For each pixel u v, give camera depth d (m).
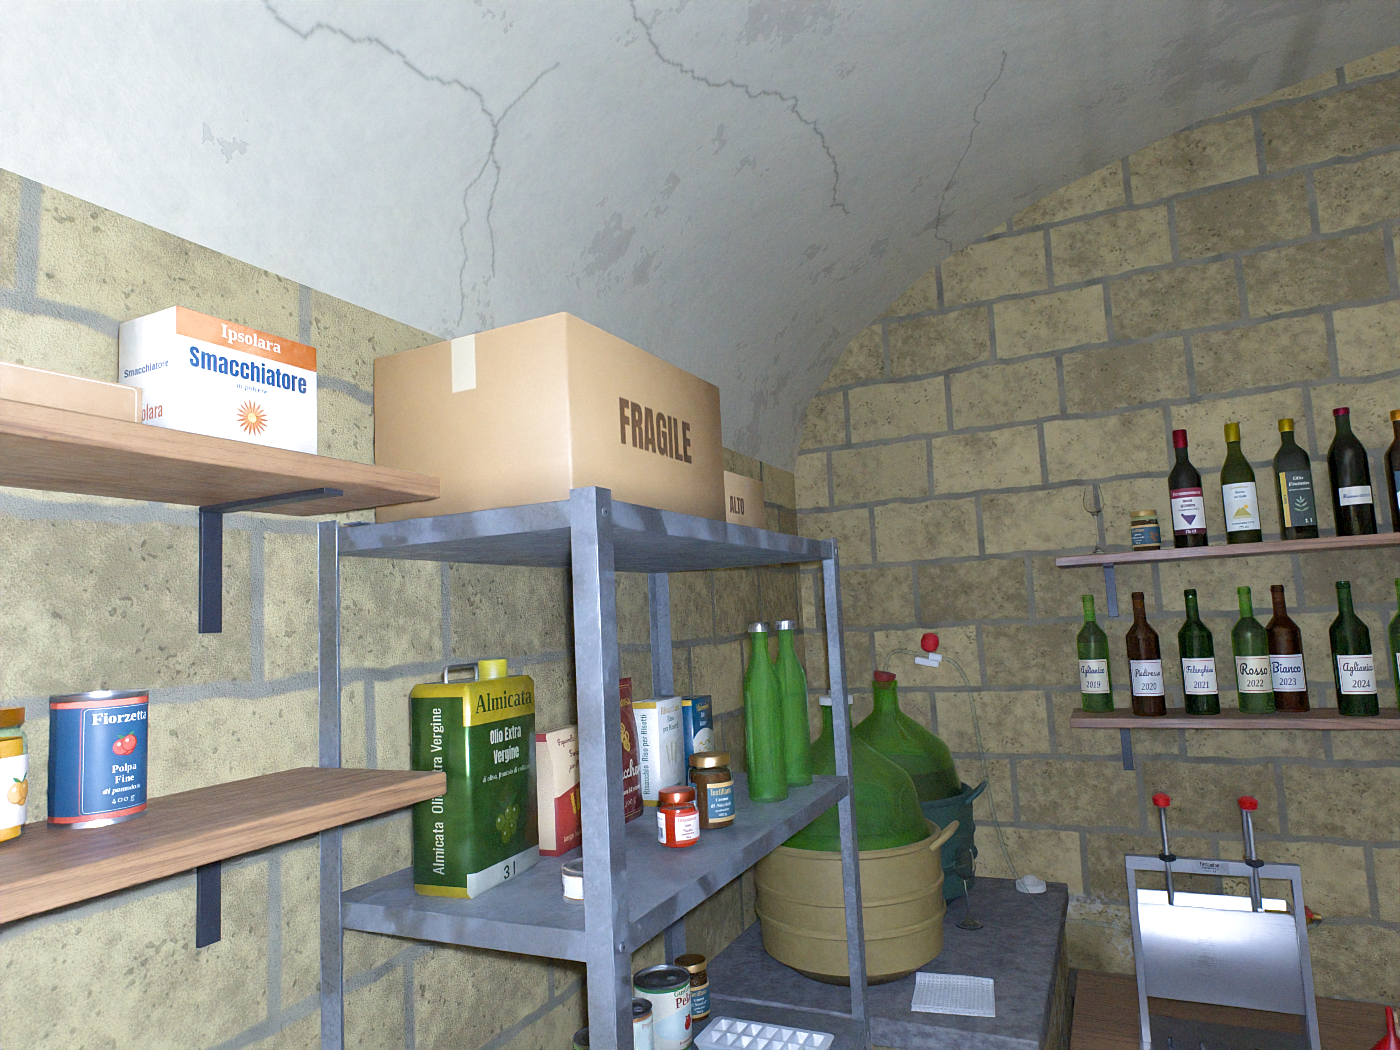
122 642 0.855
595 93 1.377
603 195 1.523
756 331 2.215
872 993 1.715
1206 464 2.259
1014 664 2.426
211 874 0.907
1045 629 2.398
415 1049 1.144
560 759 1.177
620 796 0.886
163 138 0.915
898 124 1.883
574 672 1.552
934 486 2.555
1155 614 2.285
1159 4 1.810
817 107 1.713
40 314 0.814
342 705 1.087
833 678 1.651
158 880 0.865
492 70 1.217
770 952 1.818
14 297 0.796
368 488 0.878
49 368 0.817
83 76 0.841
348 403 1.139
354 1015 1.062
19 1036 0.748
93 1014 0.802
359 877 1.087
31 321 0.807
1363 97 2.167
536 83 1.284
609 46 1.321
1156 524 2.181
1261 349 2.223
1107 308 2.386
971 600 2.488
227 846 0.701
